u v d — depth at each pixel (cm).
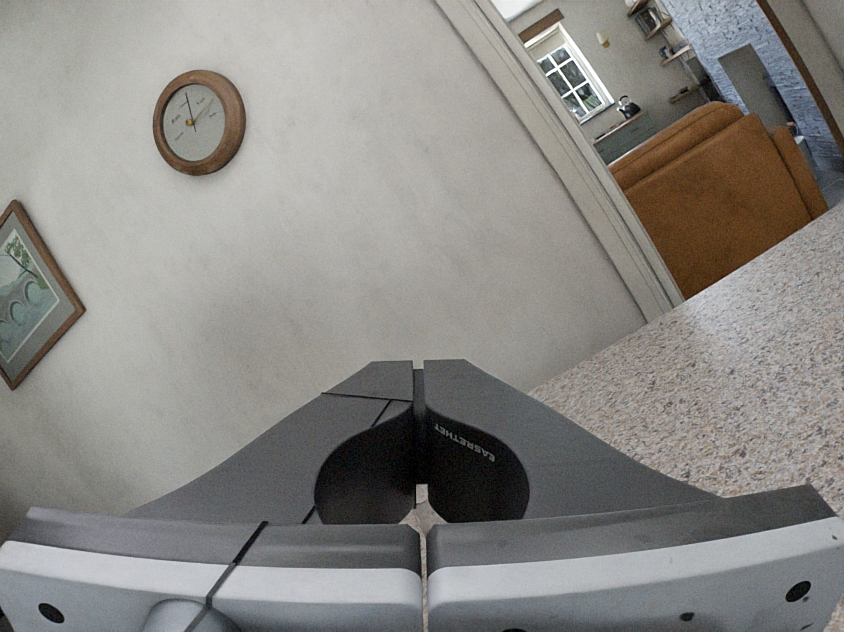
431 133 101.3
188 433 132.3
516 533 5.2
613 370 80.1
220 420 128.9
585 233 100.7
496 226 103.7
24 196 124.4
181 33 104.8
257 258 115.3
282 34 101.2
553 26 595.7
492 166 100.8
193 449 133.4
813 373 48.0
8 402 146.3
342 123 104.0
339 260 111.8
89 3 106.6
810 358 50.3
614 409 69.8
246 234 114.3
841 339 48.9
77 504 151.1
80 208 121.4
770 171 210.3
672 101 572.6
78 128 115.8
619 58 585.9
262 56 103.2
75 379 136.3
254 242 114.5
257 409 125.7
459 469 9.6
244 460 8.2
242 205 112.7
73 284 127.9
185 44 105.4
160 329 125.5
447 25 95.1
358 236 109.6
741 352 60.9
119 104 112.0
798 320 57.7
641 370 74.3
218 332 122.2
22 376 139.3
